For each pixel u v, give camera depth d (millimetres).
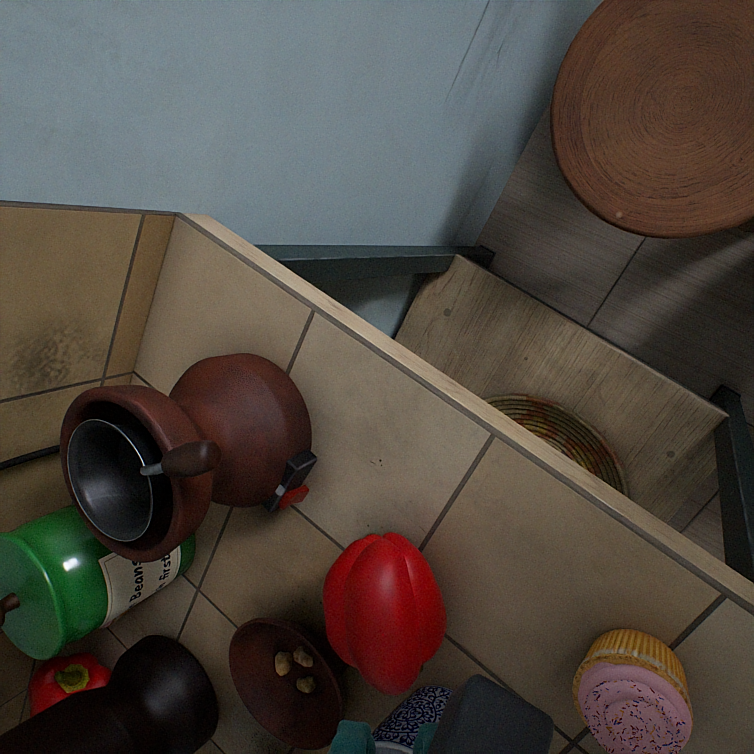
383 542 360
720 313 895
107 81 338
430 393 360
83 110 337
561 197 972
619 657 303
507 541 356
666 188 614
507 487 348
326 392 399
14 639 430
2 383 392
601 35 612
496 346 875
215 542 490
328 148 546
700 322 911
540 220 997
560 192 971
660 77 598
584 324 998
